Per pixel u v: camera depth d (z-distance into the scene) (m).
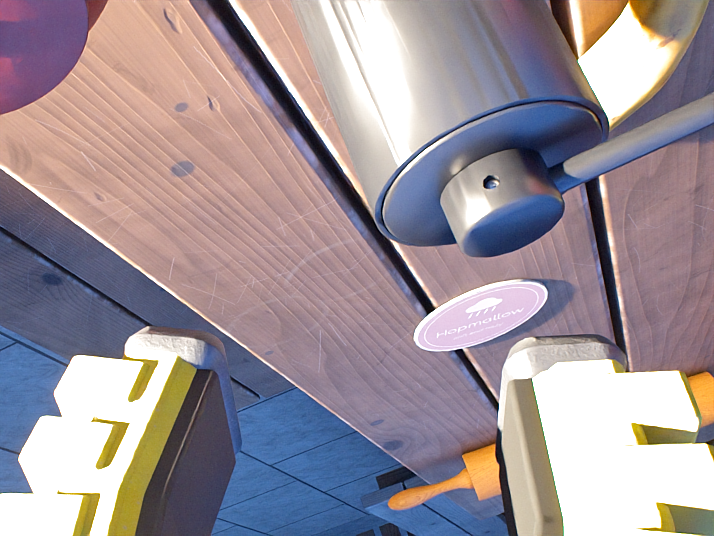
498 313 0.693
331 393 0.761
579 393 0.107
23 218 0.974
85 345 1.263
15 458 2.755
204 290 0.555
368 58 0.200
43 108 0.384
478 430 0.965
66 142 0.406
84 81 0.376
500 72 0.185
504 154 0.194
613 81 0.420
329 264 0.565
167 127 0.414
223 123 0.421
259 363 1.462
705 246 0.685
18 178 0.420
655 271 0.703
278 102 0.425
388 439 0.914
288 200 0.491
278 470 3.522
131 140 0.416
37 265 1.060
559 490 0.099
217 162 0.446
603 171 0.194
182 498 0.112
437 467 1.057
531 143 0.195
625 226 0.621
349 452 3.542
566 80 0.187
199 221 0.487
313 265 0.561
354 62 0.204
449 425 0.923
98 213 0.459
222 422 0.124
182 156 0.435
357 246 0.553
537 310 0.707
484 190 0.193
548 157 0.202
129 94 0.389
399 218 0.209
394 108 0.194
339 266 0.570
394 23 0.197
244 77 0.398
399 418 0.864
